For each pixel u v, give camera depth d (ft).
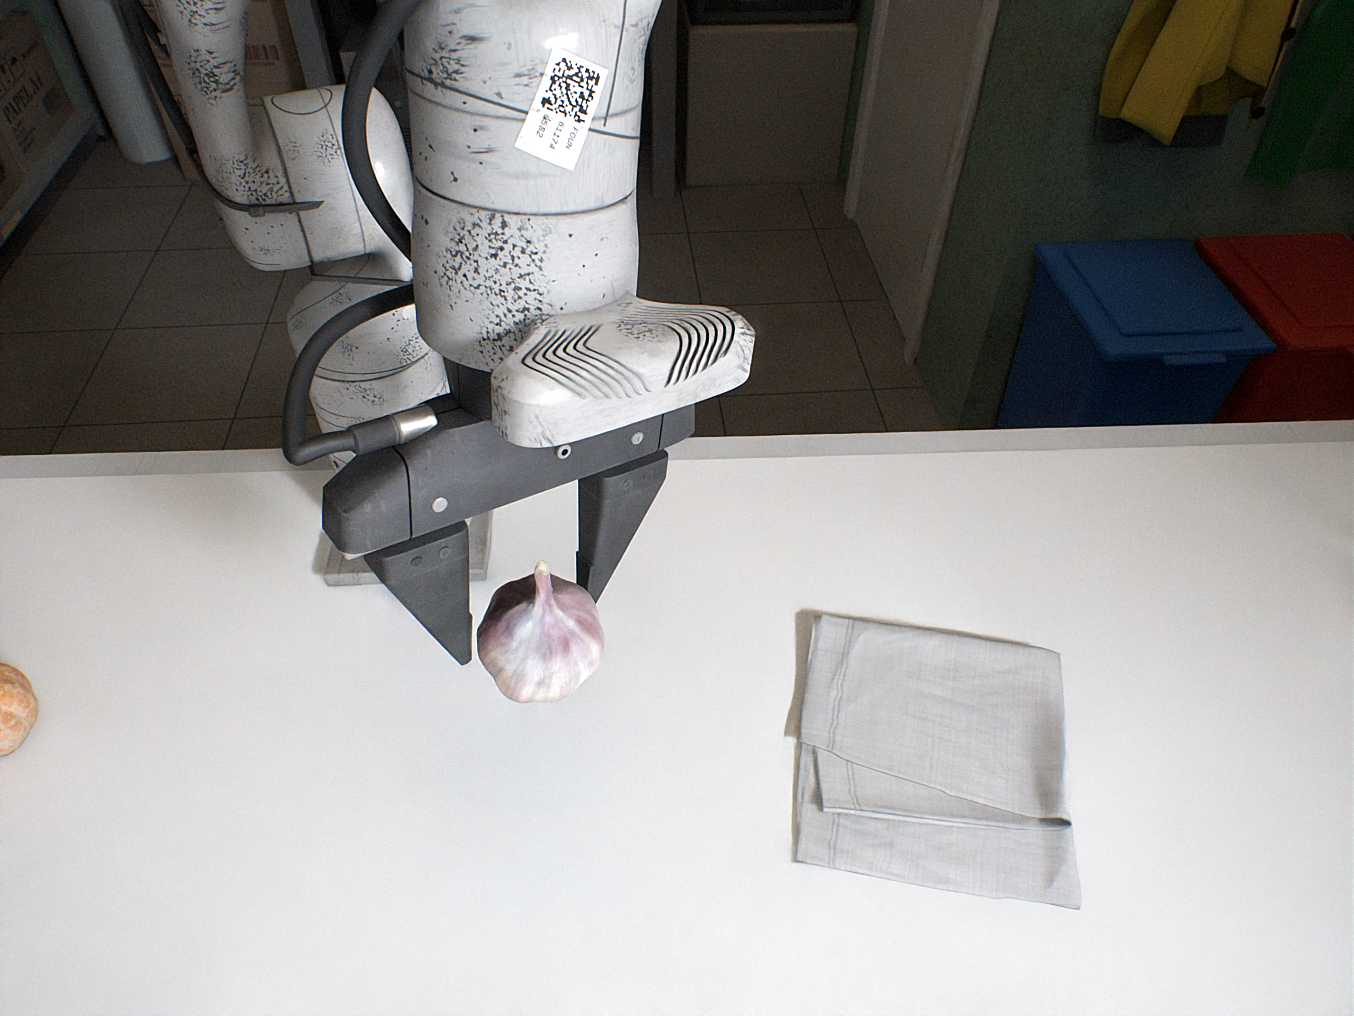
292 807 1.980
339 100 1.709
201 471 2.672
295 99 1.702
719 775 2.045
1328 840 1.966
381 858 1.908
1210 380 4.825
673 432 1.309
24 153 8.221
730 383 1.005
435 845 1.929
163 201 8.600
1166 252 5.190
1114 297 4.882
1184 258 5.151
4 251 7.992
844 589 2.404
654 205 8.690
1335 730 2.145
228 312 7.444
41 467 2.673
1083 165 5.067
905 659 2.223
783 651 2.270
